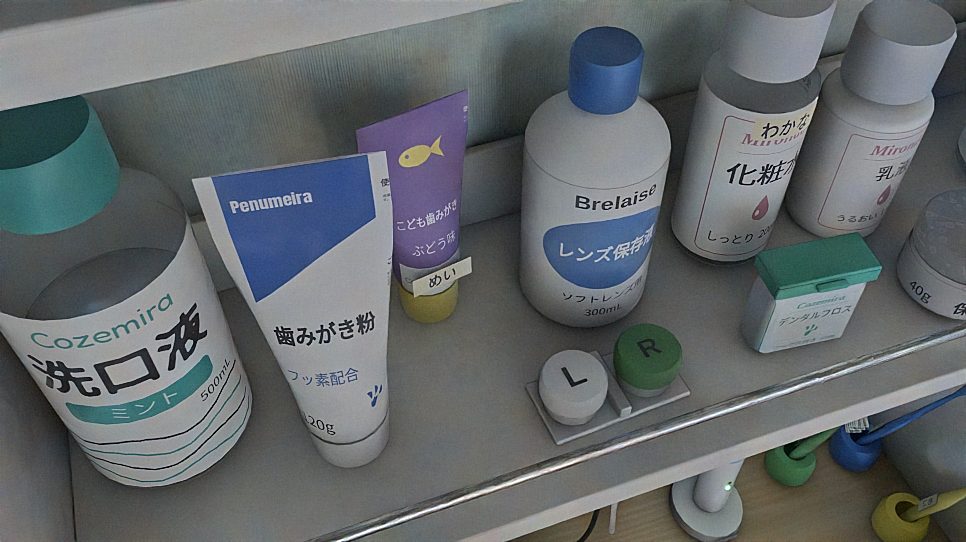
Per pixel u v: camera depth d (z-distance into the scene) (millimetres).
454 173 418
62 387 347
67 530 393
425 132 396
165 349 348
